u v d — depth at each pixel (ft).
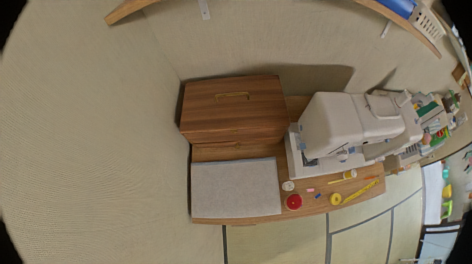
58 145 0.312
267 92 1.379
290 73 1.628
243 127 1.273
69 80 0.351
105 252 0.401
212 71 1.586
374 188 1.357
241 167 1.639
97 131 0.551
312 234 3.068
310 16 0.906
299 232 3.146
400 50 0.868
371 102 0.785
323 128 0.796
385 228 2.573
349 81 1.655
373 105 0.775
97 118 0.551
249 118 1.295
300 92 1.981
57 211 0.236
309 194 1.480
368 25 0.794
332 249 2.780
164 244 0.958
